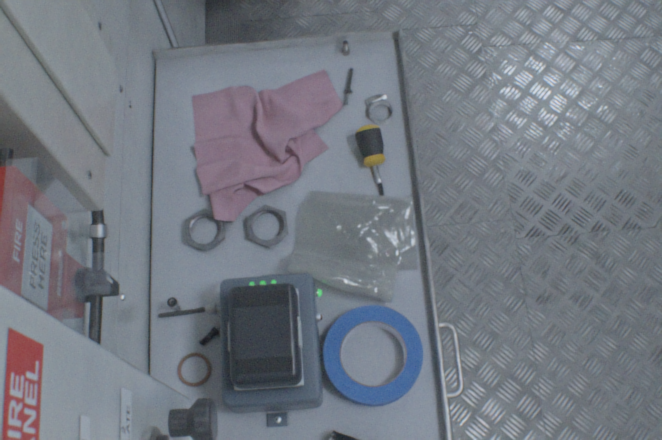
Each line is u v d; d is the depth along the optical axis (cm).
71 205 60.3
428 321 90.8
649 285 185.0
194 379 89.3
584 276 186.7
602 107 203.8
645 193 194.1
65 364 30.4
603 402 175.2
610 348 179.8
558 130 201.8
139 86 97.0
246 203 97.2
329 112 100.8
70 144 54.9
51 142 51.1
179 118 102.4
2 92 43.7
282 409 86.1
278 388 82.3
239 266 94.3
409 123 99.6
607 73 207.7
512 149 200.2
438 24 215.7
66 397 30.1
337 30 216.3
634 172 196.4
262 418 87.3
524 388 177.3
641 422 173.0
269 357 78.2
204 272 94.2
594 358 179.1
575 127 201.9
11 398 24.9
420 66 210.8
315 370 82.9
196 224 96.6
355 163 98.8
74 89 54.8
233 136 100.2
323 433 86.4
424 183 197.7
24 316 26.8
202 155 99.5
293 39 103.9
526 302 184.9
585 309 183.6
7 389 24.7
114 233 81.3
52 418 28.4
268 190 95.5
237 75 104.5
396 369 88.8
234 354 78.6
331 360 86.9
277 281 86.7
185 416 46.7
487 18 215.8
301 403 82.0
